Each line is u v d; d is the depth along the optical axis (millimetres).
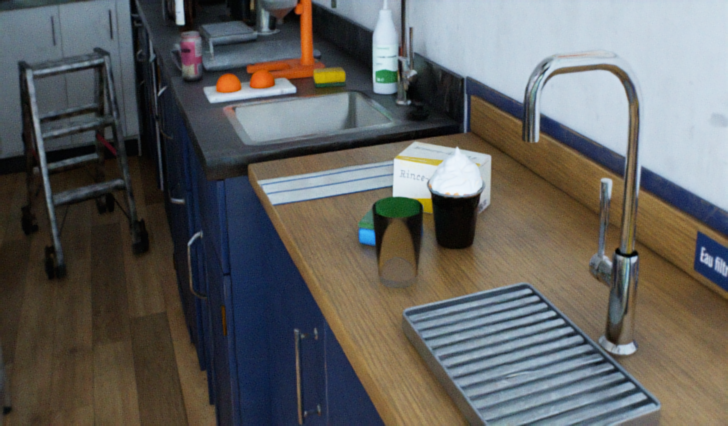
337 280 1156
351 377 1093
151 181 4694
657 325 1011
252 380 1842
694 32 1096
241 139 1790
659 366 926
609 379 865
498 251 1230
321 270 1187
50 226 3503
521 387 895
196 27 3214
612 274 939
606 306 1062
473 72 1799
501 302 1066
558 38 1445
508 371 889
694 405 852
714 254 1074
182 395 2718
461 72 1860
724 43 1040
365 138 1787
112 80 3690
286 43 2714
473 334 964
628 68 859
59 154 4985
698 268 1110
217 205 1729
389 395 896
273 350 1676
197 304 2572
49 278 3513
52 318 3215
